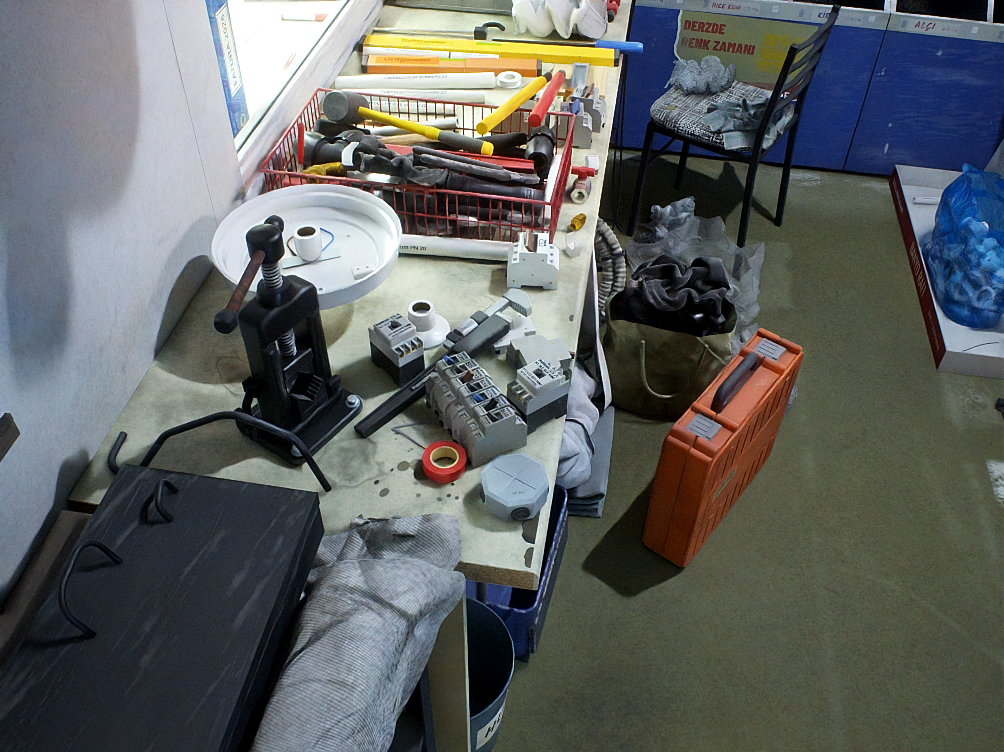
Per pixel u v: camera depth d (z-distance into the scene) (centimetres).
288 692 88.9
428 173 147.8
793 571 214.3
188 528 102.4
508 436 119.1
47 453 109.6
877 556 217.6
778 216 312.2
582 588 210.2
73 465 115.7
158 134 126.3
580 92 179.2
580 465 211.9
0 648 99.5
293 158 173.3
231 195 153.1
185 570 98.4
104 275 117.4
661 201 324.5
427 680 125.7
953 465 238.5
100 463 118.9
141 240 125.6
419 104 185.1
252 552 100.2
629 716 188.2
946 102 313.1
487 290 145.8
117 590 96.4
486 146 160.2
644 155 286.1
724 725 187.0
